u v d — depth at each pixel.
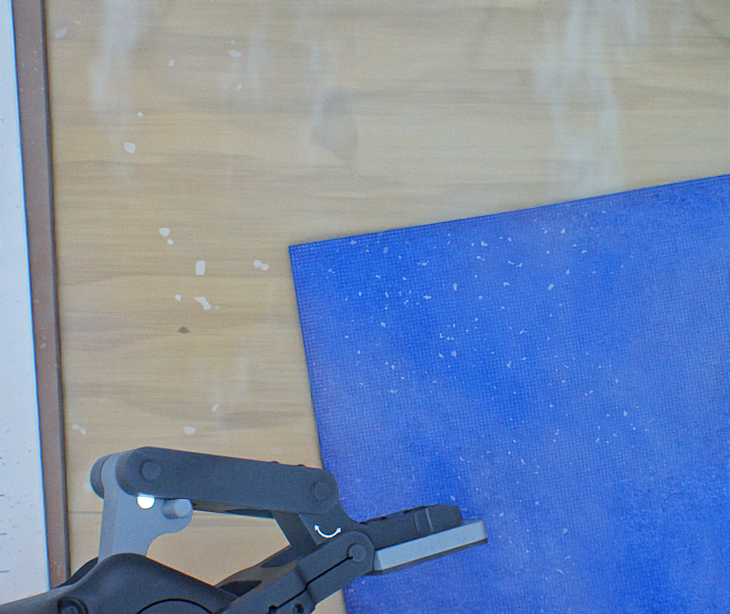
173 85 0.583
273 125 0.581
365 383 0.570
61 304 0.576
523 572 0.565
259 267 0.577
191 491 0.405
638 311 0.572
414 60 0.583
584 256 0.574
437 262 0.574
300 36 0.584
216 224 0.578
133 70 0.583
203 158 0.580
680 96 0.582
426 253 0.574
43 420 0.569
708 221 0.575
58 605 0.386
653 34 0.584
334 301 0.573
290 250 0.574
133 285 0.577
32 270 0.574
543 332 0.572
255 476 0.414
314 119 0.582
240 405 0.573
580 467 0.569
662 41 0.584
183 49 0.584
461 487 0.567
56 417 0.569
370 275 0.573
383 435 0.568
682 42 0.584
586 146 0.581
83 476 0.571
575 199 0.579
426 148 0.581
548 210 0.575
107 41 0.584
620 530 0.567
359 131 0.581
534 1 0.585
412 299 0.573
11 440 0.567
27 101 0.579
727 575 0.566
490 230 0.575
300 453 0.572
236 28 0.584
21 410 0.568
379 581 0.564
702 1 0.585
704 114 0.582
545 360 0.571
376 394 0.570
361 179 0.580
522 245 0.574
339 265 0.574
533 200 0.579
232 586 0.429
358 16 0.585
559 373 0.571
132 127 0.581
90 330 0.575
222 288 0.577
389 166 0.580
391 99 0.582
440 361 0.571
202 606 0.402
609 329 0.572
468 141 0.581
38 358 0.571
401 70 0.583
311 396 0.573
